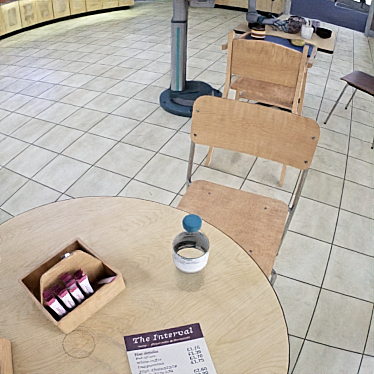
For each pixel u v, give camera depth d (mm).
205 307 628
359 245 1620
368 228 1709
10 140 2280
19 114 2573
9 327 557
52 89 2916
